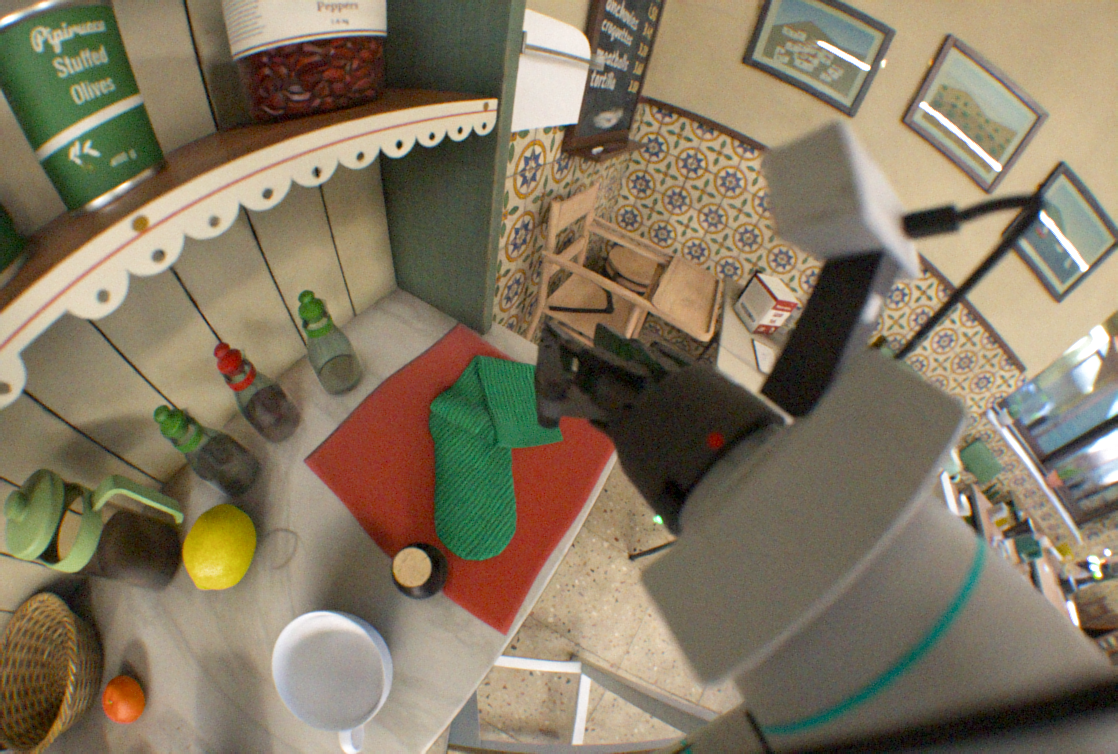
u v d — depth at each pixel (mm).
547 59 322
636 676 855
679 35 794
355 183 348
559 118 437
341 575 277
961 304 618
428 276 469
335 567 280
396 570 206
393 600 271
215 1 99
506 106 240
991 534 430
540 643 924
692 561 66
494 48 196
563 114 438
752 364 769
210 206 110
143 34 77
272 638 223
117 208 83
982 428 693
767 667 54
